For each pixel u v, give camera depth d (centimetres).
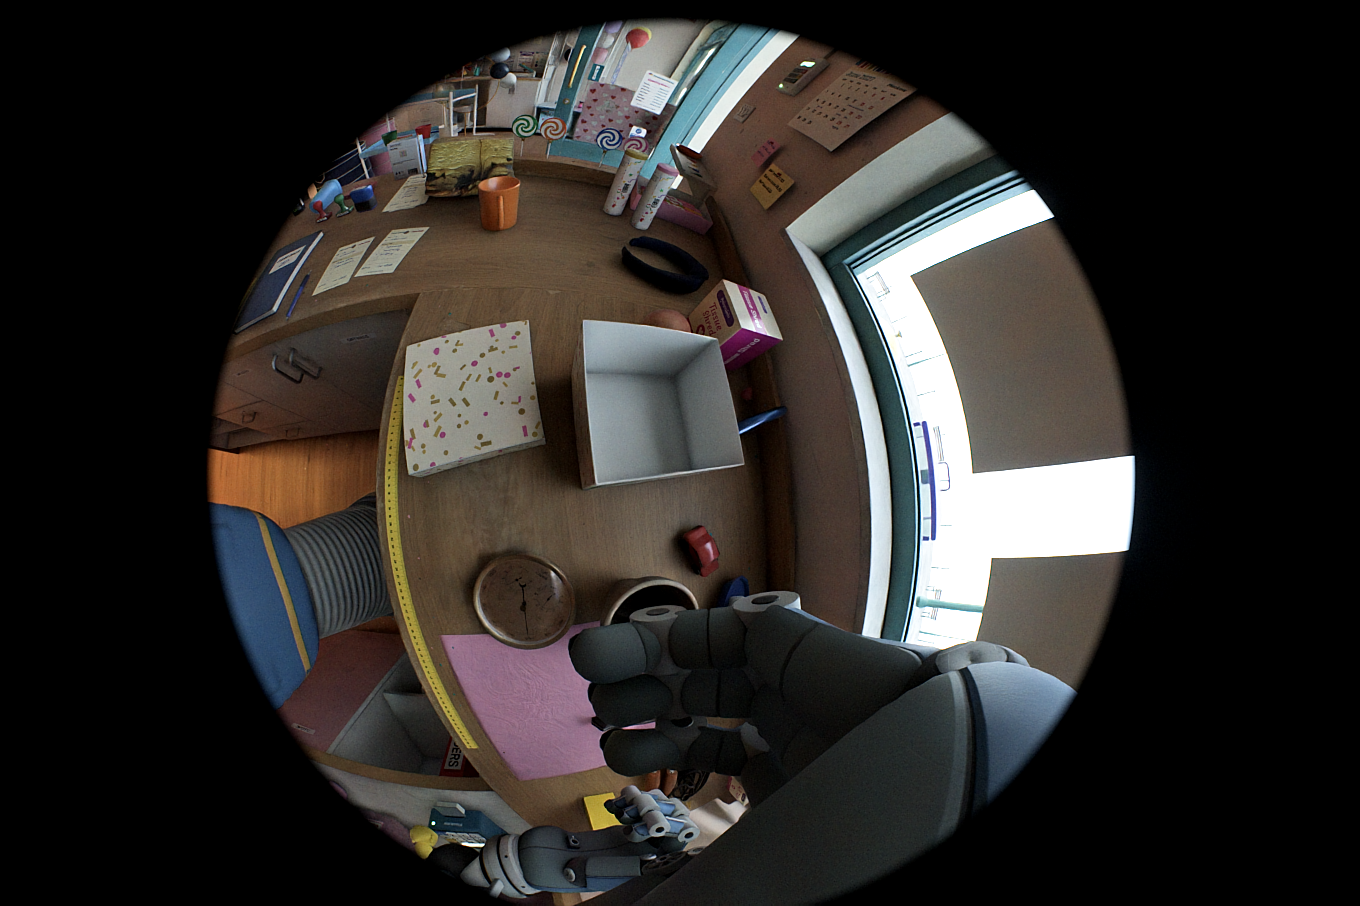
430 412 19.5
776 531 42.1
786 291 38.0
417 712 28.8
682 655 7.2
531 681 23.2
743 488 42.9
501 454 25.7
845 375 30.3
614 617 28.3
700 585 37.0
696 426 35.1
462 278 22.7
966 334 18.7
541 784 17.7
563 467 29.6
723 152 38.7
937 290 20.6
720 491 40.4
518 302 27.5
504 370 24.0
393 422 18.7
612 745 5.9
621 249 36.5
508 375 24.2
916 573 30.1
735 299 29.7
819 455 37.3
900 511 33.2
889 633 31.2
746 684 7.2
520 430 24.7
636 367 33.0
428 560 20.0
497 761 16.2
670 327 30.8
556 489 28.9
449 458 20.5
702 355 31.2
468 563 22.6
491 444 23.0
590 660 6.3
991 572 16.9
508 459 26.4
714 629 7.3
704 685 7.6
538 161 23.0
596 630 7.4
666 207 39.2
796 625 5.0
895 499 34.2
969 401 21.3
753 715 5.9
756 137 25.9
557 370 30.1
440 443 20.0
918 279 23.0
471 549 23.0
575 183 32.2
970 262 12.1
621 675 6.5
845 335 32.4
